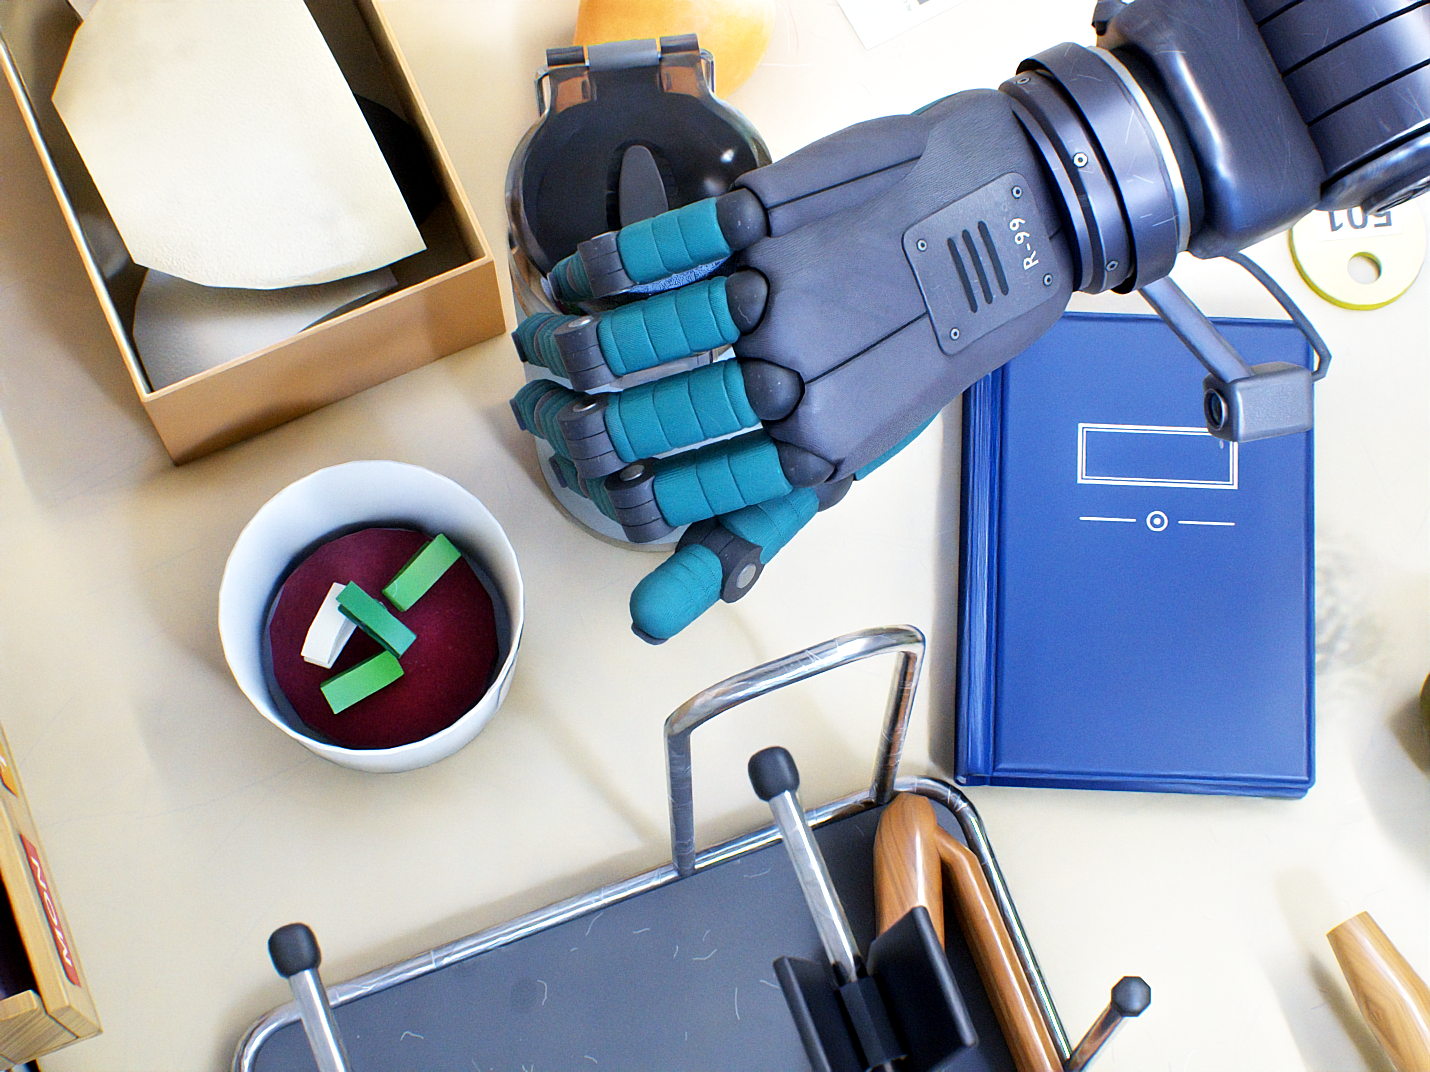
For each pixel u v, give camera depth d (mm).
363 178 1208
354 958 1200
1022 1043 1142
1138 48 905
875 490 1244
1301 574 1212
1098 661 1204
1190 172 902
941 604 1233
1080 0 1293
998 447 1227
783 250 864
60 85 1232
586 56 1238
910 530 1240
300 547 1224
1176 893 1206
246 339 1229
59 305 1262
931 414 897
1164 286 944
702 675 1226
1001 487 1221
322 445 1248
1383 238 1264
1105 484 1220
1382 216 1266
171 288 1243
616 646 1229
